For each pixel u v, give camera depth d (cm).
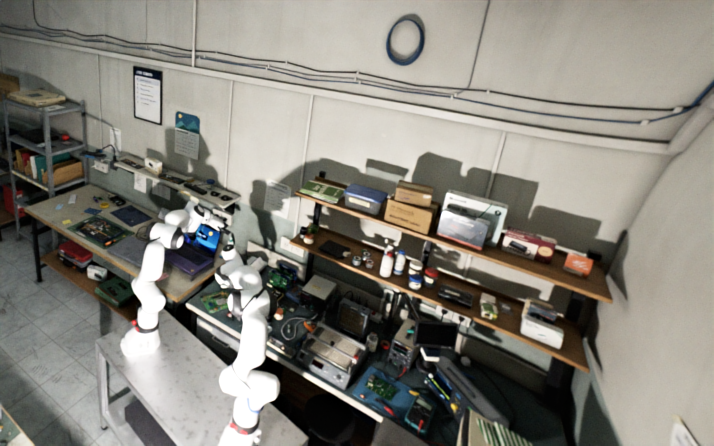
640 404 155.9
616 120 183.3
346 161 258.8
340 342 233.8
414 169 235.7
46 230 464.2
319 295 262.4
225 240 335.7
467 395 196.0
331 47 248.5
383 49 231.3
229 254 232.1
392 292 258.8
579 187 194.1
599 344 189.1
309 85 262.1
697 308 136.3
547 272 182.5
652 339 152.2
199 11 300.4
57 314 363.2
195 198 345.4
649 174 183.4
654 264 160.9
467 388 197.8
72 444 259.9
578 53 184.2
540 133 195.3
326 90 254.1
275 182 293.5
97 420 274.7
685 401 136.7
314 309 263.8
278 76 273.7
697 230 146.3
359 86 243.7
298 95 268.1
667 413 143.4
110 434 266.5
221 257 319.2
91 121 407.7
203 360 238.6
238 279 202.6
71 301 379.2
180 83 326.9
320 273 285.2
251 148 299.7
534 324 189.3
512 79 198.8
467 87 210.4
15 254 441.1
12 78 476.1
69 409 281.0
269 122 285.7
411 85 226.8
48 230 464.7
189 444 193.0
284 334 247.7
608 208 191.2
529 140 200.2
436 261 239.5
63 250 389.6
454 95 214.5
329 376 216.8
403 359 224.8
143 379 224.8
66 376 305.1
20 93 414.3
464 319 233.2
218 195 312.4
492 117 207.2
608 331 182.6
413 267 223.5
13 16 448.8
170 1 314.4
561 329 188.0
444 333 195.2
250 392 180.8
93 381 302.4
